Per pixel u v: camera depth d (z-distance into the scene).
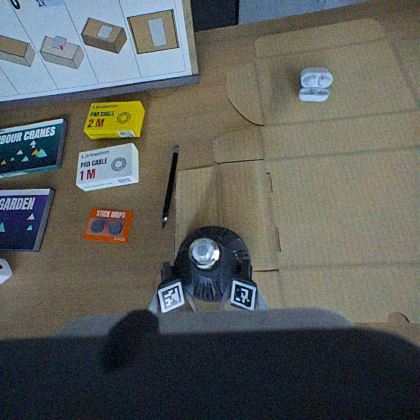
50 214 0.349
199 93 0.391
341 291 0.257
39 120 0.423
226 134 0.351
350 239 0.274
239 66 0.399
